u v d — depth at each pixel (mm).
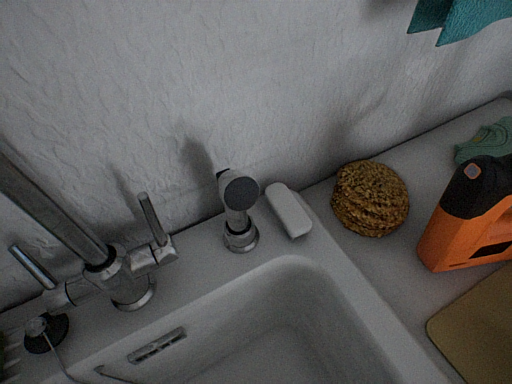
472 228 329
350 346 367
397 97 458
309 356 546
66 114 238
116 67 233
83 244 253
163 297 351
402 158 539
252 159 390
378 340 312
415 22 291
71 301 295
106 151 278
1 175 180
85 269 285
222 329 434
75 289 294
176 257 328
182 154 326
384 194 417
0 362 303
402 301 375
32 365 310
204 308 358
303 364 545
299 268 390
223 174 290
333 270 364
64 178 276
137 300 339
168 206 372
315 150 447
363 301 339
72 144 257
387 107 463
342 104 403
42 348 307
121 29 217
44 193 208
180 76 263
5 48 192
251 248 384
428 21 295
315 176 501
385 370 305
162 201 361
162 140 300
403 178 508
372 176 442
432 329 348
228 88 296
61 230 230
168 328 346
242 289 376
